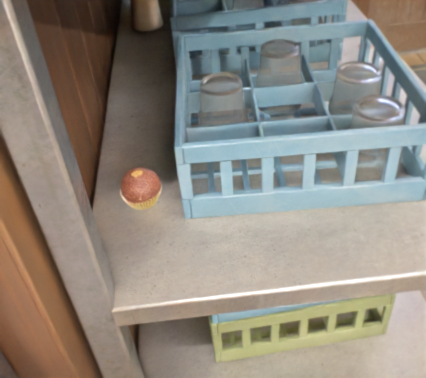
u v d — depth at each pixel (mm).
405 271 479
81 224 395
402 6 1714
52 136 340
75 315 496
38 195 371
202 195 541
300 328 740
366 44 709
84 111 648
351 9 984
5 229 347
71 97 581
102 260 448
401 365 744
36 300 397
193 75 820
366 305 726
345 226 531
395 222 530
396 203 552
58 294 449
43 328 420
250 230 537
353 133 490
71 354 467
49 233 397
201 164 633
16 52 299
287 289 474
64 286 470
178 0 1005
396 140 497
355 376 736
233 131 595
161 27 986
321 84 652
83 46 683
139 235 544
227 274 493
